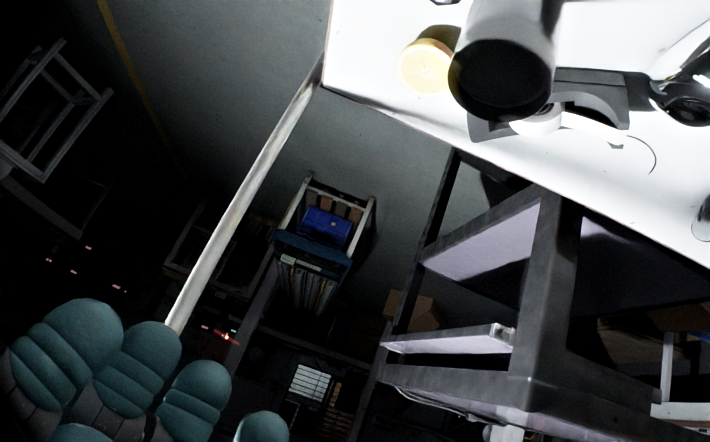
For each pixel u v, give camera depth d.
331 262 2.105
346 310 5.384
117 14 1.500
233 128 2.113
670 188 0.451
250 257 4.304
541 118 0.353
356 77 0.456
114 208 4.971
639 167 0.439
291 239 2.066
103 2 1.446
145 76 1.888
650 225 0.531
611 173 0.465
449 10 0.341
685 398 2.629
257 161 0.428
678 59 0.275
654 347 2.602
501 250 0.958
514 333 0.585
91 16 1.546
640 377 3.134
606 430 0.535
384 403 6.214
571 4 0.299
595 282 0.954
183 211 3.953
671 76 0.282
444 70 0.365
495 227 0.863
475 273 1.152
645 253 0.761
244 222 3.535
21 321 5.086
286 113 0.459
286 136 0.454
